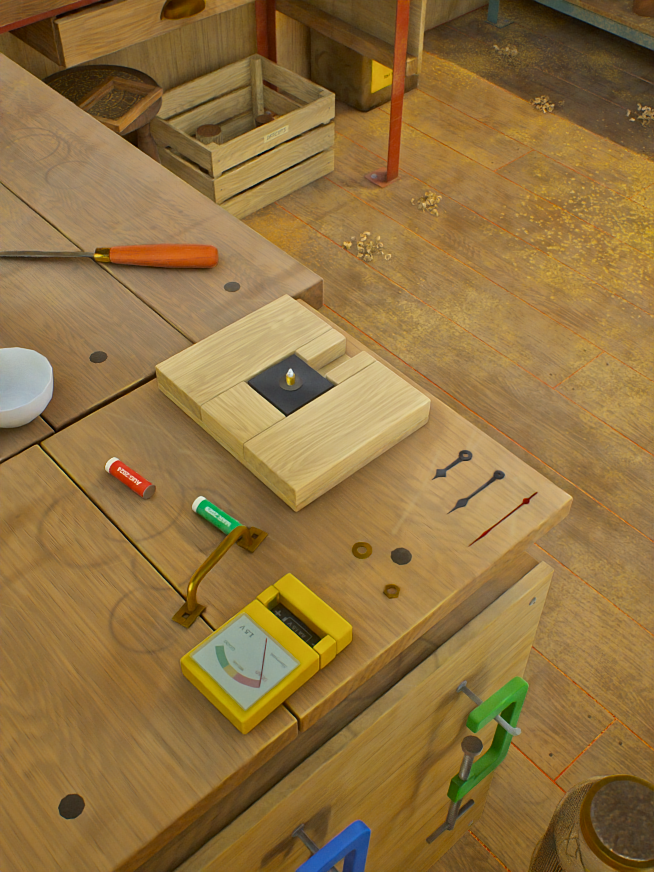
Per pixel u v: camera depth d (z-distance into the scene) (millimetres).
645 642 1671
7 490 853
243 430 861
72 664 738
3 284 1045
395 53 2355
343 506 842
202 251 1044
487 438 897
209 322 1005
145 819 659
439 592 783
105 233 1108
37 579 790
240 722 687
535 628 937
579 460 1951
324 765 749
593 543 1812
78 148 1229
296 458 839
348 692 743
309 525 828
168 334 992
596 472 1930
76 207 1142
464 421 912
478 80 3002
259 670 710
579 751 1538
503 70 3046
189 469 870
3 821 658
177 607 773
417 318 2242
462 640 823
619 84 2989
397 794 932
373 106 2867
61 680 729
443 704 870
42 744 695
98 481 860
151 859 705
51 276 1055
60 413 916
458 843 1440
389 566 800
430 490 855
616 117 2856
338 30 2525
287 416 879
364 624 763
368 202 2556
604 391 2084
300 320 961
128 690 724
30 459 877
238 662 715
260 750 694
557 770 1516
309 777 742
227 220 1126
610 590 1742
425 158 2701
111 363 963
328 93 2499
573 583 1752
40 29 1768
